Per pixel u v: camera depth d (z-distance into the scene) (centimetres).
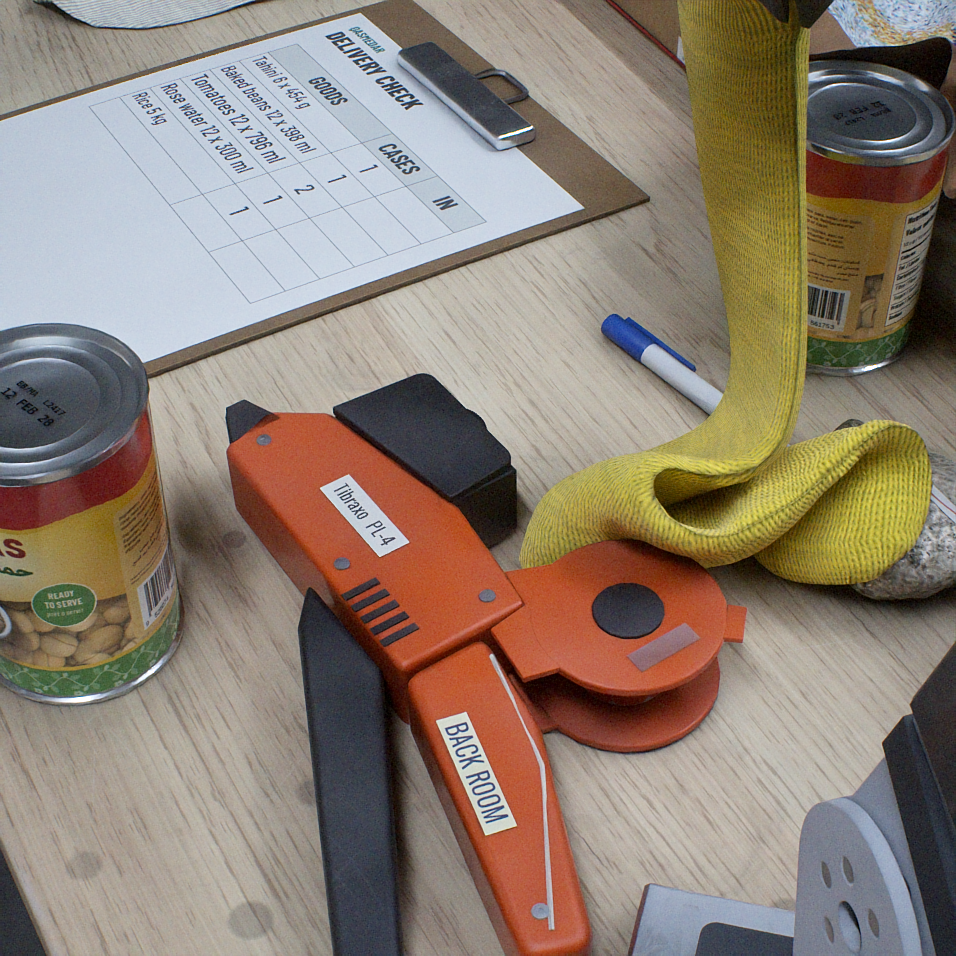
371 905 51.1
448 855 55.6
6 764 57.9
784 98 52.0
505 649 57.2
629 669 56.5
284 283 76.1
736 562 64.9
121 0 94.6
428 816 56.7
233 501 67.0
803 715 59.7
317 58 90.0
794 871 55.2
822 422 70.5
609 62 90.5
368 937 50.4
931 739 31.4
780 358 57.1
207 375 72.3
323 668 57.4
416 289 76.5
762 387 60.1
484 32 92.7
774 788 57.5
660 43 92.1
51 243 78.3
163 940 53.2
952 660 30.1
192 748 58.6
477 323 74.8
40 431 54.1
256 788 57.4
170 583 60.1
